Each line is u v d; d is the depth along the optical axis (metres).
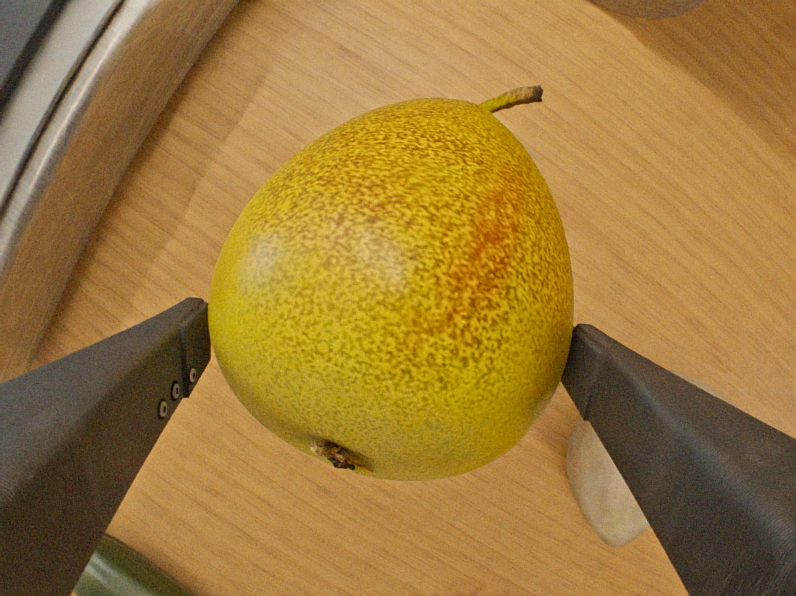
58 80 0.165
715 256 0.242
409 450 0.085
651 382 0.080
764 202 0.239
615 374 0.089
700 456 0.061
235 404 0.253
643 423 0.077
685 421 0.067
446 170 0.086
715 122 0.236
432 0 0.233
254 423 0.253
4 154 0.168
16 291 0.192
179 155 0.242
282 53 0.237
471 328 0.078
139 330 0.083
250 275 0.083
